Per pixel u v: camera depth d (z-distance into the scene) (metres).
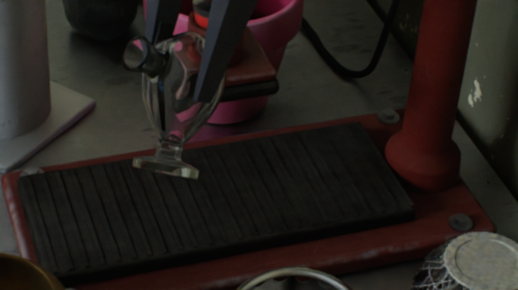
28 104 1.040
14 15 0.977
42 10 1.008
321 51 1.191
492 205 1.031
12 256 0.820
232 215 0.950
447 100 0.964
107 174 0.981
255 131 1.093
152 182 0.975
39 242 0.914
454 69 0.945
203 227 0.937
